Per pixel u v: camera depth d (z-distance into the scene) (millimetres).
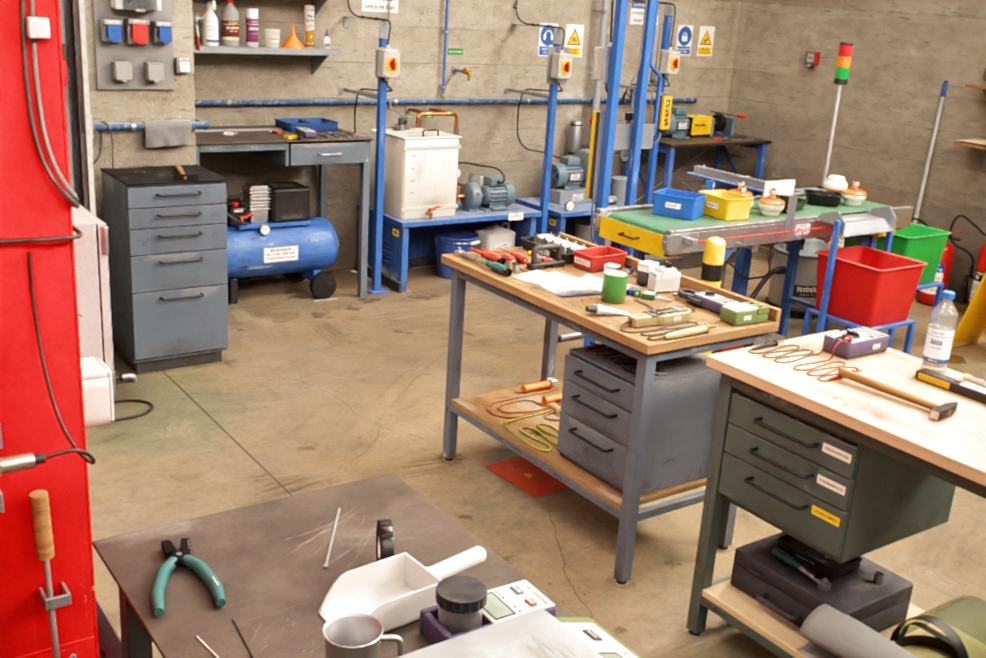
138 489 3669
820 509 2600
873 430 2406
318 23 6045
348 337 5363
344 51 6186
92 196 3719
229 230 5669
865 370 2767
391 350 5217
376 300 6013
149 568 1621
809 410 2588
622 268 3801
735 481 2823
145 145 4837
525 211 6578
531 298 3408
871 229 4973
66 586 1407
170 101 4853
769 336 5527
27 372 1296
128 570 1612
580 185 7178
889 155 7025
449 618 1454
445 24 6471
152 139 4797
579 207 6970
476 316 5844
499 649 1325
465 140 6845
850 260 5160
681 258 5218
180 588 1574
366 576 1568
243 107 5937
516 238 6811
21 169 1225
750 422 2752
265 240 5740
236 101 5853
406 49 6413
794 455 2646
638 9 7342
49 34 1188
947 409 2463
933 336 2750
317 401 4531
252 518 1790
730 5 7829
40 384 1309
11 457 1147
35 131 1215
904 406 2531
